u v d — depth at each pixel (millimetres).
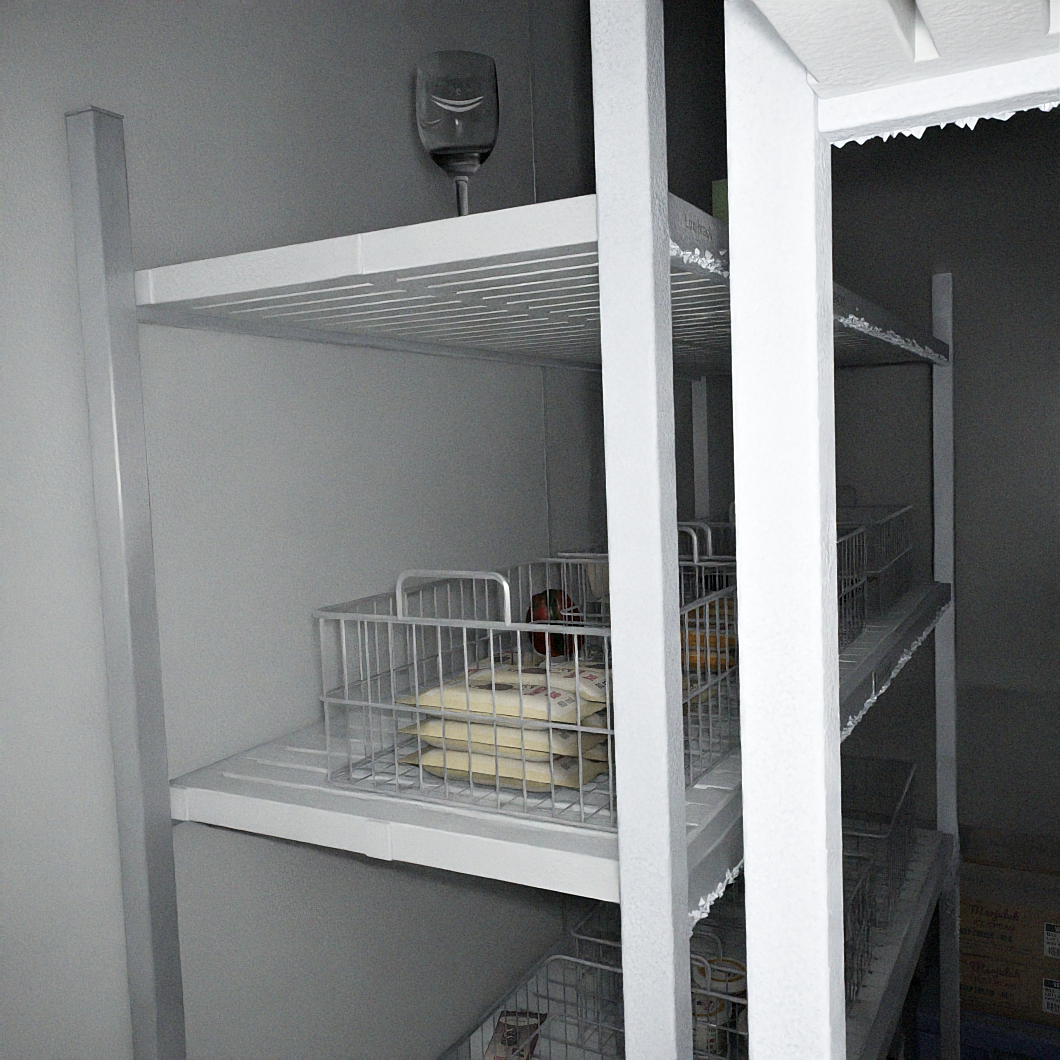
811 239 400
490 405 1455
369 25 1211
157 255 938
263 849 1060
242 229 1031
